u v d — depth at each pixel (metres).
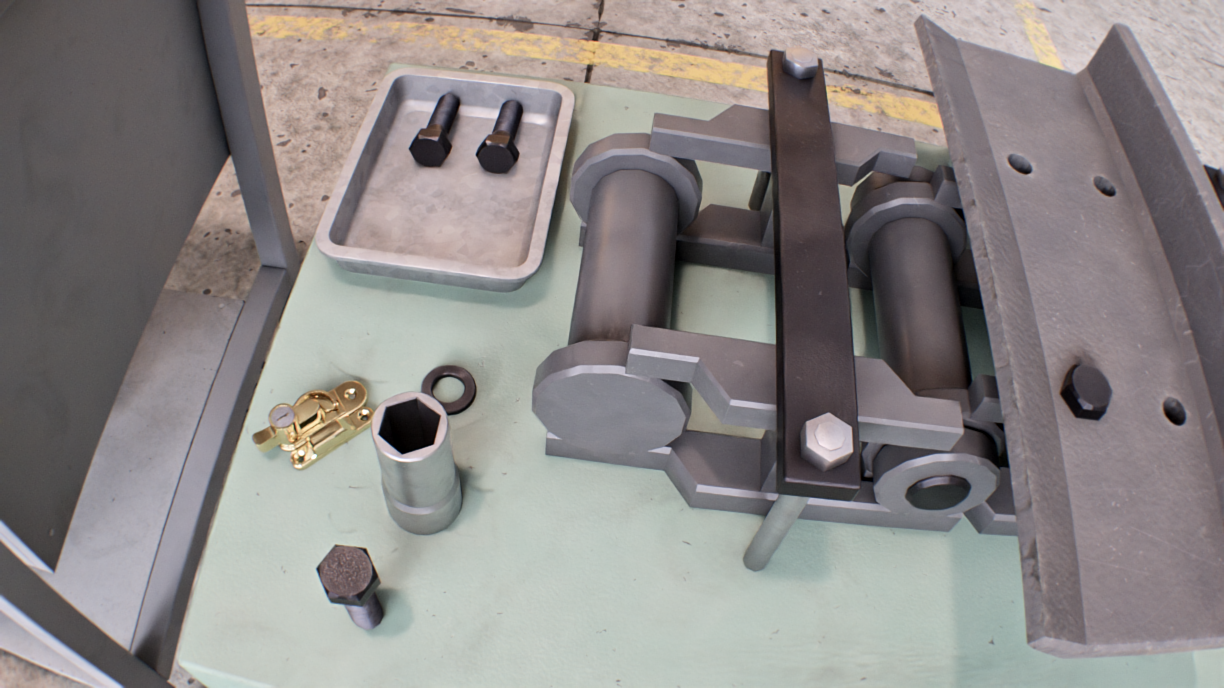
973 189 0.528
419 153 0.684
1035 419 0.434
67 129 0.595
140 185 0.745
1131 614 0.378
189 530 0.877
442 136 0.679
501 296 0.633
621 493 0.552
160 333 1.022
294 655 0.463
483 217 0.670
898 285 0.571
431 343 0.603
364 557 0.433
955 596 0.528
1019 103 0.621
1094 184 0.590
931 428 0.455
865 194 0.626
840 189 0.738
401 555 0.511
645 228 0.563
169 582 0.837
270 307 1.066
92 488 0.884
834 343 0.458
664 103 0.779
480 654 0.481
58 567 0.818
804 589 0.525
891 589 0.529
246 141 0.928
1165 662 0.502
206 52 0.830
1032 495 0.400
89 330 0.684
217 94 0.873
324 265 0.633
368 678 0.463
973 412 0.481
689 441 0.547
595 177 0.603
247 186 0.987
